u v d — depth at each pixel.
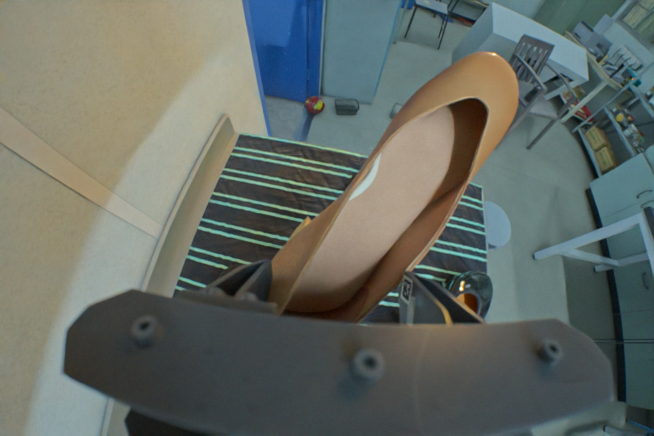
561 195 1.569
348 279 0.137
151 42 0.229
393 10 1.058
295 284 0.095
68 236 0.187
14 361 0.121
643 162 1.027
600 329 1.112
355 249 0.138
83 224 0.205
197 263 0.397
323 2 1.040
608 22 1.335
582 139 1.978
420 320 0.082
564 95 1.989
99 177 0.217
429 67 2.106
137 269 0.310
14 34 0.087
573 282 1.255
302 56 1.337
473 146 0.151
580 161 1.799
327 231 0.101
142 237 0.313
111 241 0.252
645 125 1.256
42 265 0.158
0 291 0.115
